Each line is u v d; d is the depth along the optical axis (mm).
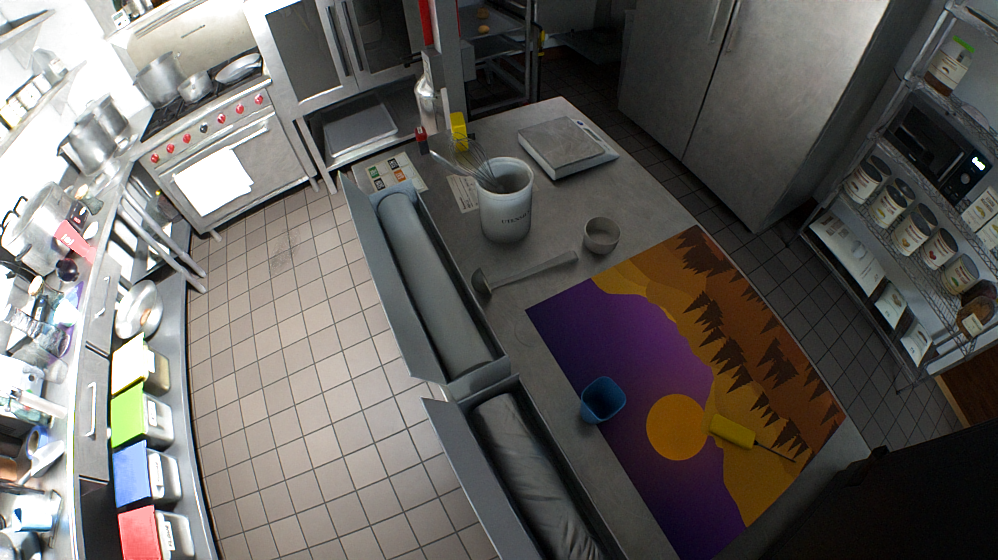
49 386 628
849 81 977
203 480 1295
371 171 1016
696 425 639
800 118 1278
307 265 1944
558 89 2836
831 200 1884
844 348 1601
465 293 785
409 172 1006
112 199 1089
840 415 615
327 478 1363
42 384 628
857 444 576
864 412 1399
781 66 1232
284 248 2015
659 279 811
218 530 1178
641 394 677
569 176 988
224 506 1244
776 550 460
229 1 1445
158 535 818
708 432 629
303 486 1336
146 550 729
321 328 1739
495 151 1048
